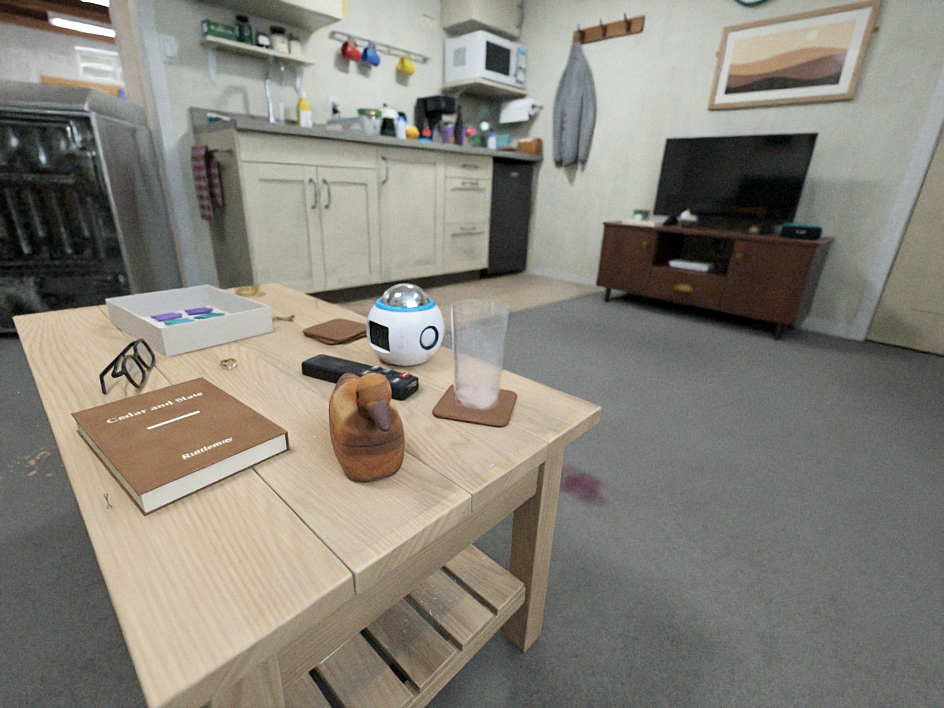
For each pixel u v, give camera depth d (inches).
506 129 140.93
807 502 41.89
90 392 22.09
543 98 129.39
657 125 109.18
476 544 35.39
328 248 93.98
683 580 32.90
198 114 90.19
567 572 33.17
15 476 40.90
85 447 17.73
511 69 125.90
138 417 18.37
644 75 108.75
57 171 66.71
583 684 25.72
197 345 27.90
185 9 85.03
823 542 37.10
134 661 10.13
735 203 94.21
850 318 91.26
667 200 103.75
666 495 42.04
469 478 16.84
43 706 23.59
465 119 139.38
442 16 123.14
